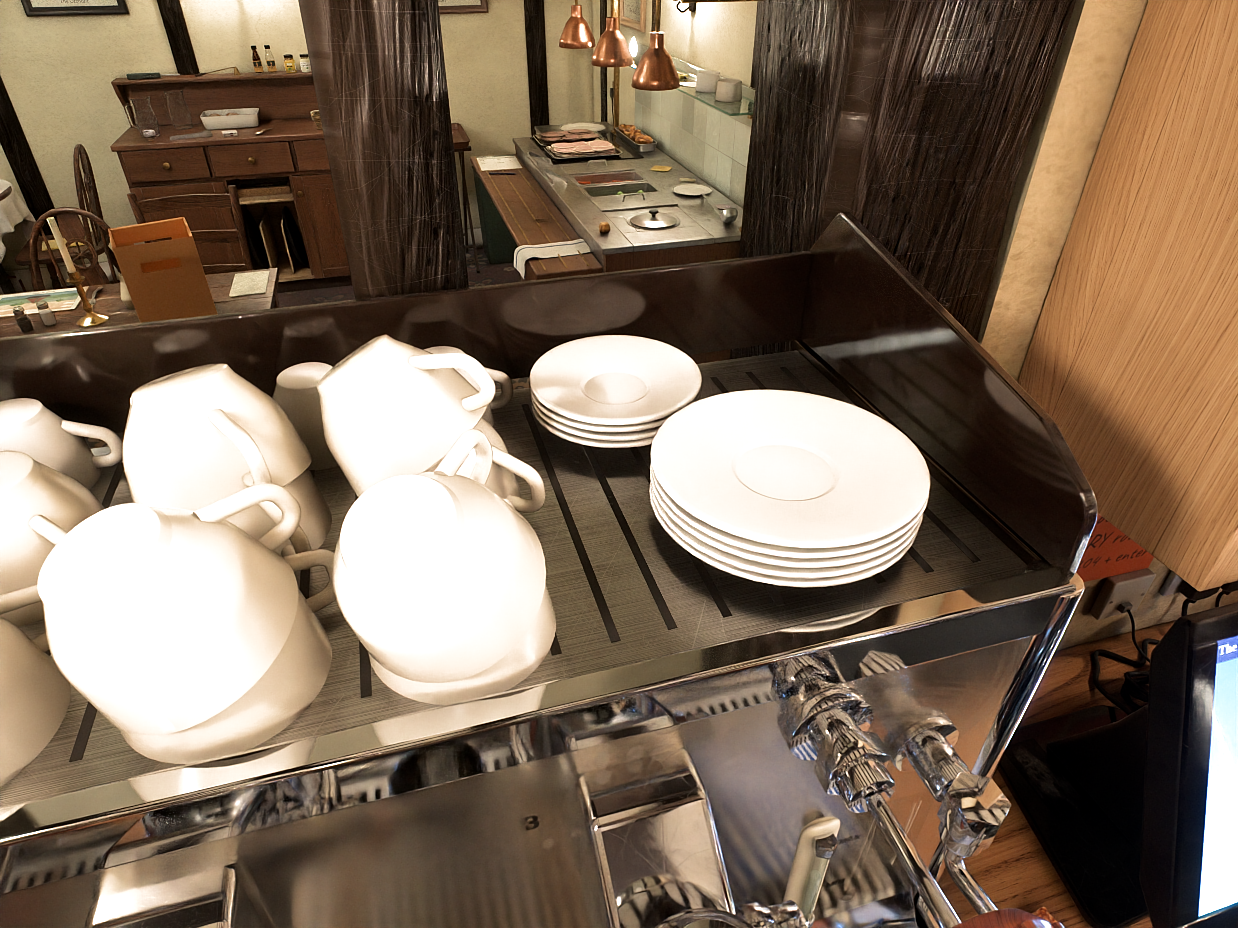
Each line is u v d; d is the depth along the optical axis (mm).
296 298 4628
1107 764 851
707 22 3197
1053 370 717
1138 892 798
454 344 556
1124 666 1061
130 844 306
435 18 470
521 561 333
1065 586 397
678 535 423
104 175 4494
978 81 562
